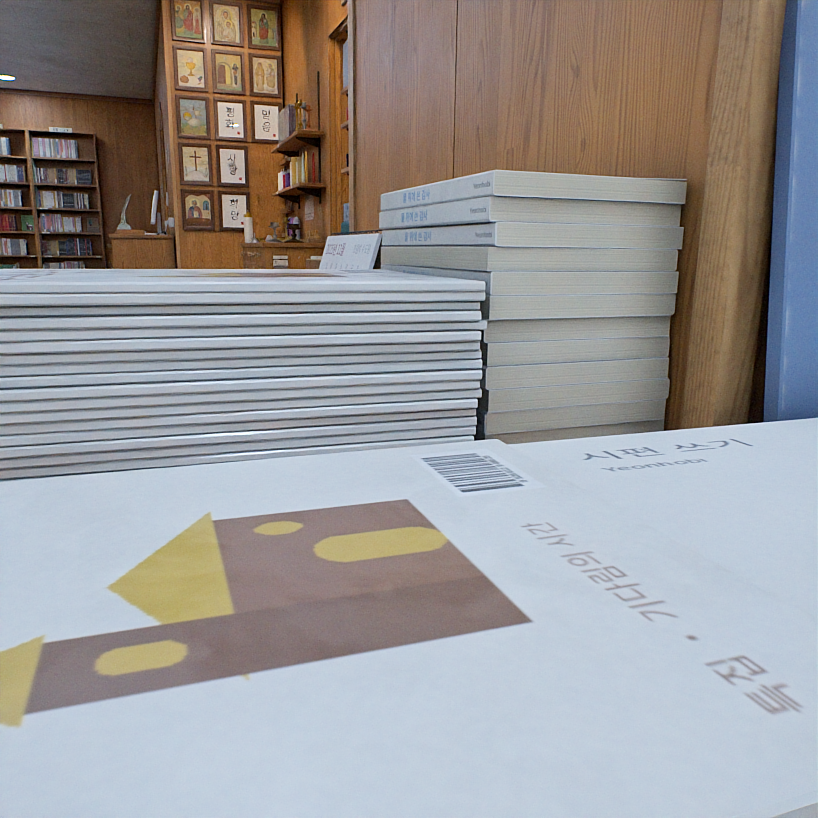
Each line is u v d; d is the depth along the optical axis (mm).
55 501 213
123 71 8034
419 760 107
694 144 421
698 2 411
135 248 5828
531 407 416
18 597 155
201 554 178
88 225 9581
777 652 137
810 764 107
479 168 689
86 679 126
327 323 349
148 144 9663
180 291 324
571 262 408
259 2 5572
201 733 112
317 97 4685
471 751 109
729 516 233
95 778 102
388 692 123
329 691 123
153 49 7125
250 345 339
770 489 261
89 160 9195
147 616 148
